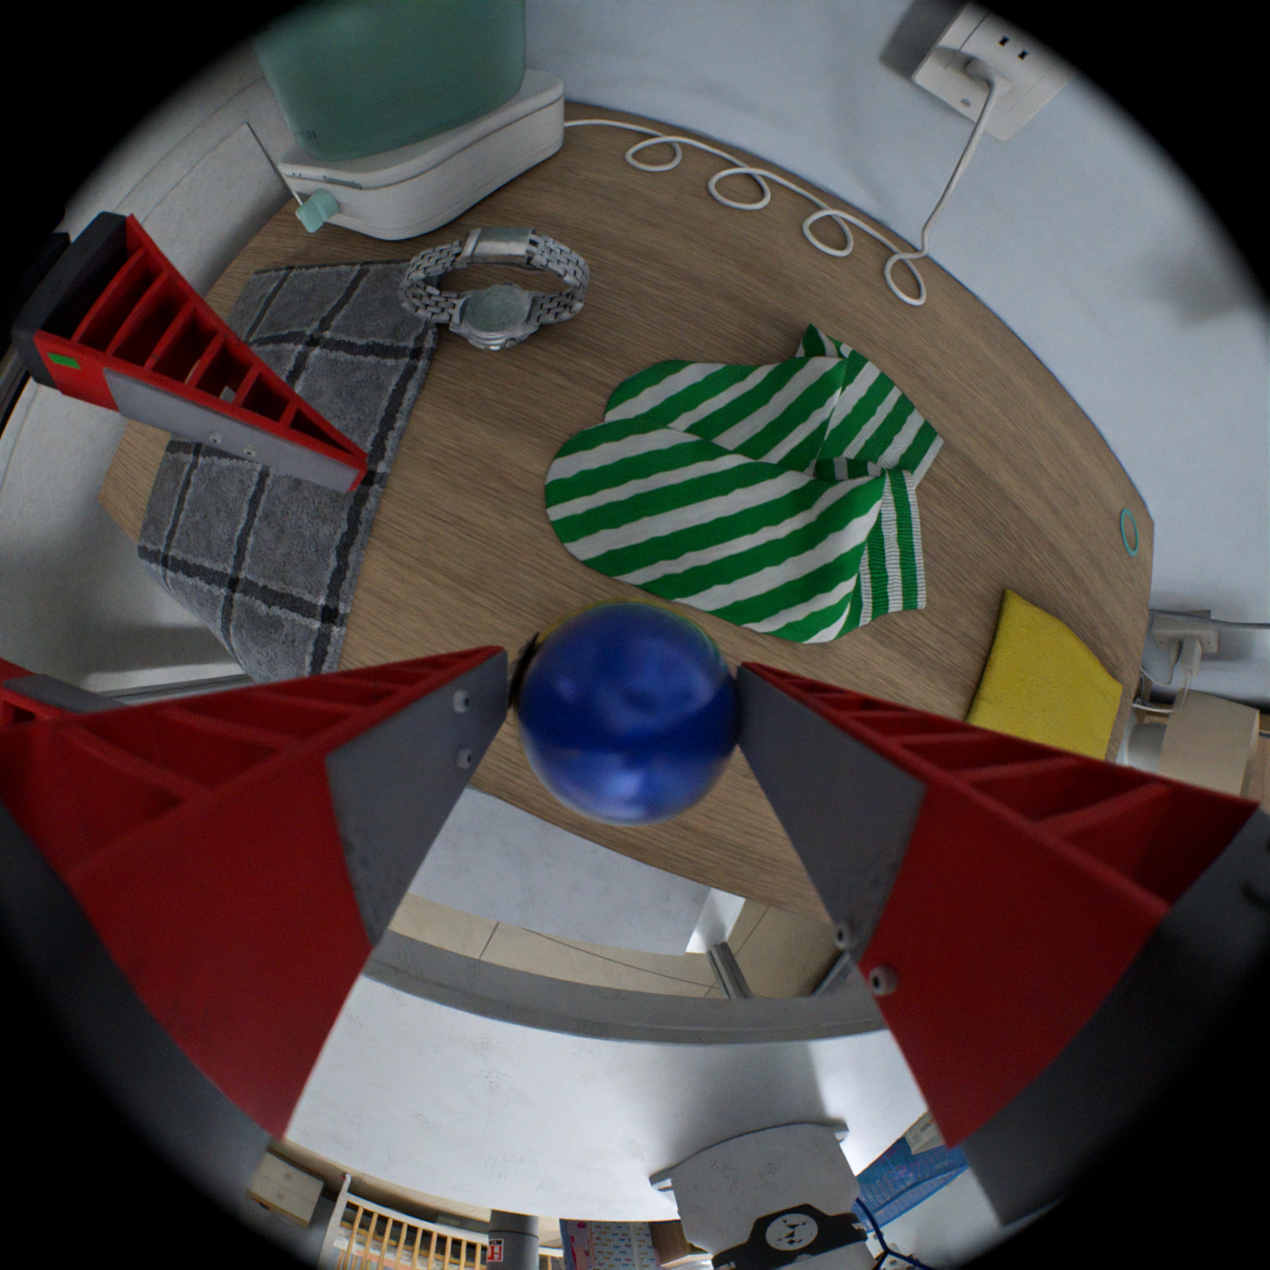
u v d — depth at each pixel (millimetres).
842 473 207
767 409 216
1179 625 335
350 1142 169
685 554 215
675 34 125
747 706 96
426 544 203
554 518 209
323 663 192
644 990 969
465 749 70
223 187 151
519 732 97
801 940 1017
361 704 56
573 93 205
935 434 234
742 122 200
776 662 222
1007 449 245
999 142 107
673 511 214
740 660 220
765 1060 208
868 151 180
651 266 216
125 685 332
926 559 234
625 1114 198
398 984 187
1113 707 256
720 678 89
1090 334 196
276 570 190
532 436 209
